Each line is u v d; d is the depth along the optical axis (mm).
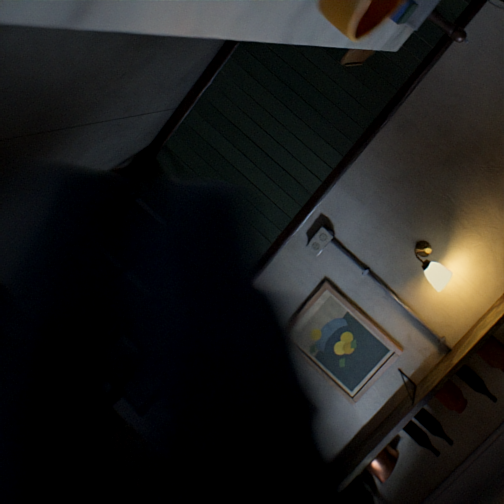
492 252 2446
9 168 1847
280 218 2650
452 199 2473
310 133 2594
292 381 51
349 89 2541
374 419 2610
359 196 2568
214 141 2706
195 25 426
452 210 2476
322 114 2576
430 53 2447
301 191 2619
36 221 52
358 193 2568
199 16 420
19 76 1557
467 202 2459
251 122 2657
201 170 2730
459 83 2439
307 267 2644
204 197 69
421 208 2506
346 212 2586
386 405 2593
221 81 2681
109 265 52
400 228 2533
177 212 68
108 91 2044
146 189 2804
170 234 66
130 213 2831
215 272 59
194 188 69
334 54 2548
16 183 1954
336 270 2612
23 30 1440
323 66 2563
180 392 54
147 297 66
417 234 2517
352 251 2590
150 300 66
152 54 2130
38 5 267
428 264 2340
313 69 2574
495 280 2450
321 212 2613
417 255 2375
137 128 2508
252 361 51
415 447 2573
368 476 2632
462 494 2487
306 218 2619
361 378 2600
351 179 2572
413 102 2489
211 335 53
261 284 61
